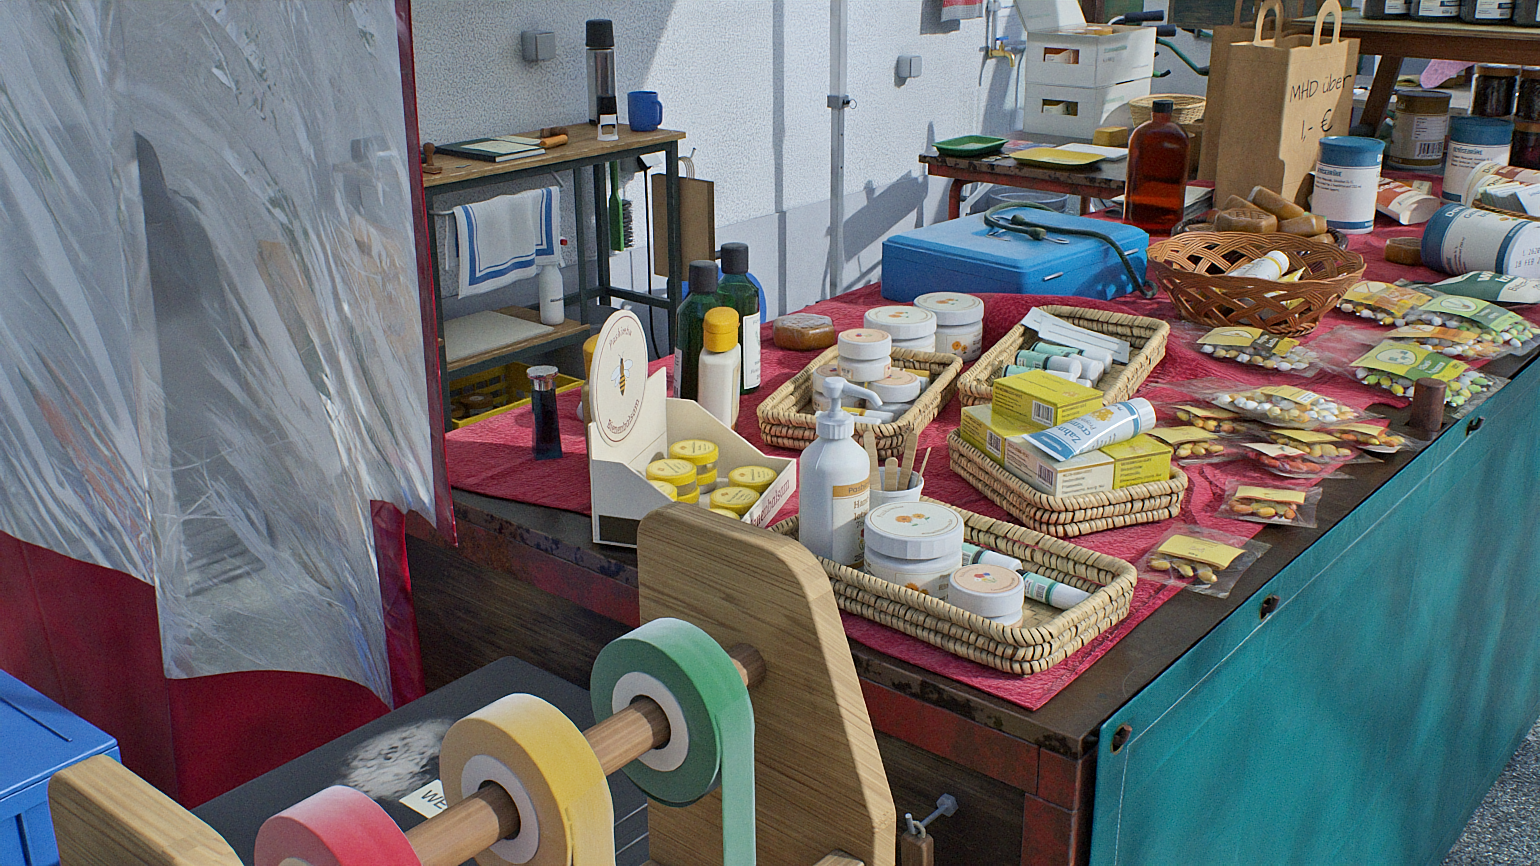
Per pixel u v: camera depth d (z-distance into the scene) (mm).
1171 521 1337
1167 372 1710
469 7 3622
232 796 1102
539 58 3754
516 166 3405
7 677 1553
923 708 1087
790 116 4647
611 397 1290
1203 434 1496
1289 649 1288
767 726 728
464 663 1476
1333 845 1550
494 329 3636
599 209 4033
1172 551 1239
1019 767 1043
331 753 1155
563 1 3845
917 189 5256
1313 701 1381
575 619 1340
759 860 760
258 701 1527
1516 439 1806
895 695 1101
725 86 4388
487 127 3745
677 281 3927
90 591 1815
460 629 1464
